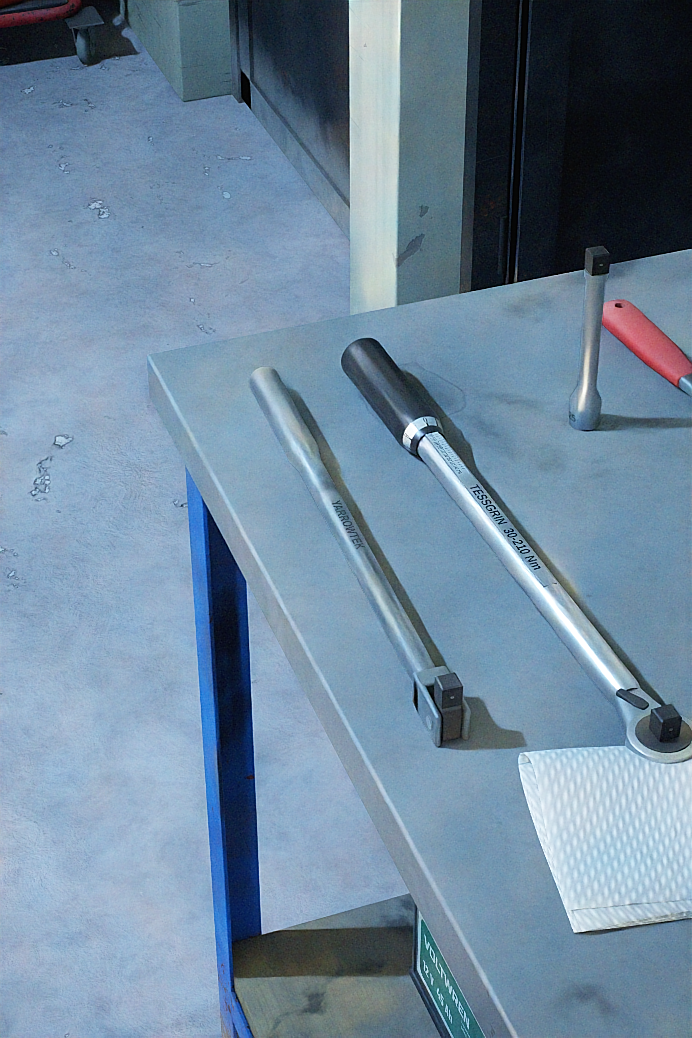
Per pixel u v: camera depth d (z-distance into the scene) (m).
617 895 1.068
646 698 1.165
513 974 1.033
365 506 1.357
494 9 2.612
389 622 1.231
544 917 1.064
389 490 1.371
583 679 1.215
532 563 1.260
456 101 2.718
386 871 2.236
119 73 3.922
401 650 1.212
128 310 3.206
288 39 3.471
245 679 1.708
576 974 1.033
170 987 2.106
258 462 1.399
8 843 2.273
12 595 2.629
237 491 1.371
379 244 2.885
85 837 2.280
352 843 2.271
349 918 1.918
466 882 1.084
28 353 3.104
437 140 2.743
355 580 1.293
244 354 1.511
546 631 1.251
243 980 1.859
